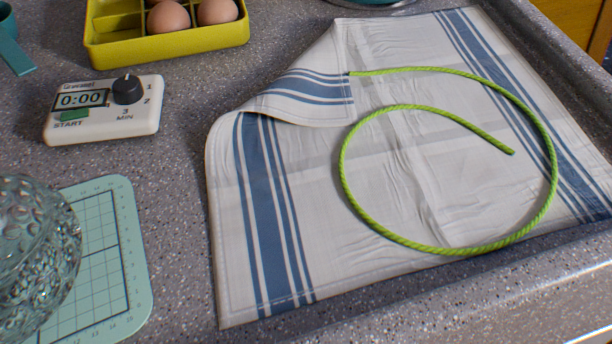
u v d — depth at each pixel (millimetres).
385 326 318
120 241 387
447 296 333
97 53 523
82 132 451
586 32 1184
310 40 589
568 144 475
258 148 462
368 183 436
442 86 532
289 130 480
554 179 438
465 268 380
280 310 352
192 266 376
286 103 482
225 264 376
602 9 1147
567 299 357
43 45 570
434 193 430
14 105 498
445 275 376
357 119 490
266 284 366
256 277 369
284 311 352
